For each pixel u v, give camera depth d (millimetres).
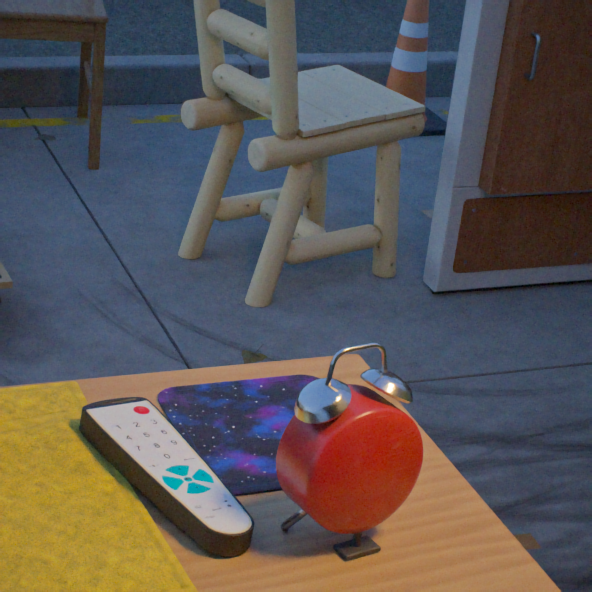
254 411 1227
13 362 3209
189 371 1282
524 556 1082
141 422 1151
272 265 3543
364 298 3678
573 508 2909
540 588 1049
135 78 4798
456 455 3045
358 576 1040
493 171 3540
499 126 3500
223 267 3759
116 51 5335
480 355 3462
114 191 4142
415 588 1034
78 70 4717
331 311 3593
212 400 1236
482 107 3513
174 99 4881
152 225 3954
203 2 3485
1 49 5219
